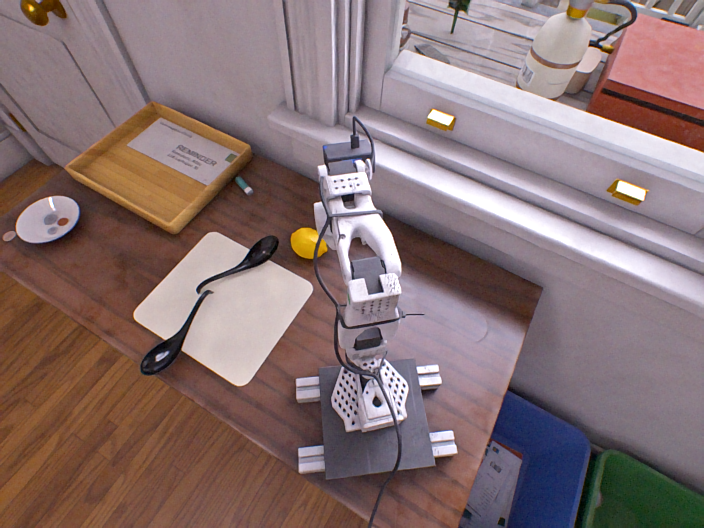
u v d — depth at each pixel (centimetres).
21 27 105.0
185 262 71.5
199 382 60.8
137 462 125.4
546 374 99.9
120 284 69.1
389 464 52.3
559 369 94.9
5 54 123.6
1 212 174.2
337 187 44.0
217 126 91.3
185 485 122.4
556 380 99.6
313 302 68.2
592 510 96.1
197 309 64.6
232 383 60.8
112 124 122.5
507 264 75.7
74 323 148.6
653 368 76.8
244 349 63.4
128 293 68.2
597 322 75.0
